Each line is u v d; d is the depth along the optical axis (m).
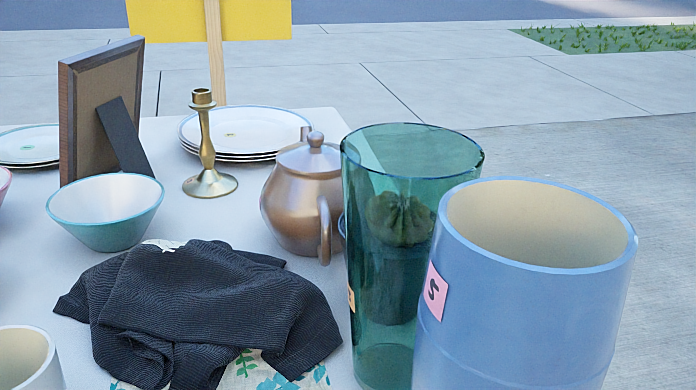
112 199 0.741
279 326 0.543
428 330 0.284
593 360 0.256
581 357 0.251
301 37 5.170
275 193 0.661
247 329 0.542
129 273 0.600
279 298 0.575
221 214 0.783
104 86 0.773
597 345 0.253
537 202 0.311
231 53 4.567
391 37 5.287
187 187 0.837
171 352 0.523
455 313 0.261
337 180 0.653
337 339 0.554
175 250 0.609
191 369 0.493
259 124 1.047
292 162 0.653
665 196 2.521
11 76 3.836
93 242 0.664
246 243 0.719
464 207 0.307
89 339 0.557
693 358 1.613
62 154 0.752
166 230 0.741
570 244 0.310
